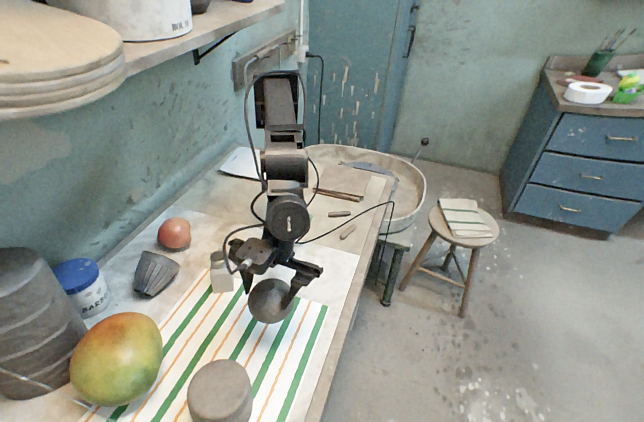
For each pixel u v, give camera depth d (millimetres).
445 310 1781
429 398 1447
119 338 601
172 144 1040
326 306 810
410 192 1774
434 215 1597
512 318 1768
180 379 669
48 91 379
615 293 1941
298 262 607
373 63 1831
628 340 1735
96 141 798
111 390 571
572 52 2240
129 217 948
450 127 2706
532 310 1813
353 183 1159
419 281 1916
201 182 1157
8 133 647
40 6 533
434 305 1800
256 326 761
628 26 2143
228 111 1286
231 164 1217
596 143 1925
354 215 1070
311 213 1066
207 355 705
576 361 1623
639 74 2123
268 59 1453
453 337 1663
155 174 1002
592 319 1801
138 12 580
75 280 712
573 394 1514
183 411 627
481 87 2484
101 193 844
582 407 1482
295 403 647
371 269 1961
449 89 2555
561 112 1902
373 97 1930
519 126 2553
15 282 530
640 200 2055
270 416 628
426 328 1695
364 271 901
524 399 1472
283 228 518
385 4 1666
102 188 843
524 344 1662
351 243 975
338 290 848
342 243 973
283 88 682
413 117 2749
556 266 2063
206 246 936
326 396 662
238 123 1375
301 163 549
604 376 1589
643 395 1559
